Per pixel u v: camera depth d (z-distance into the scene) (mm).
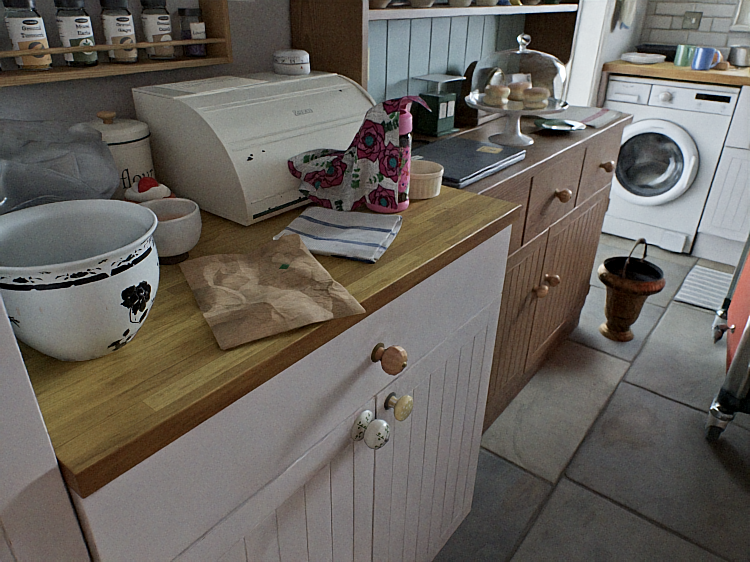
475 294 929
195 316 605
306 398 632
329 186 878
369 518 867
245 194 794
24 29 769
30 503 410
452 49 1679
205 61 980
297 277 678
